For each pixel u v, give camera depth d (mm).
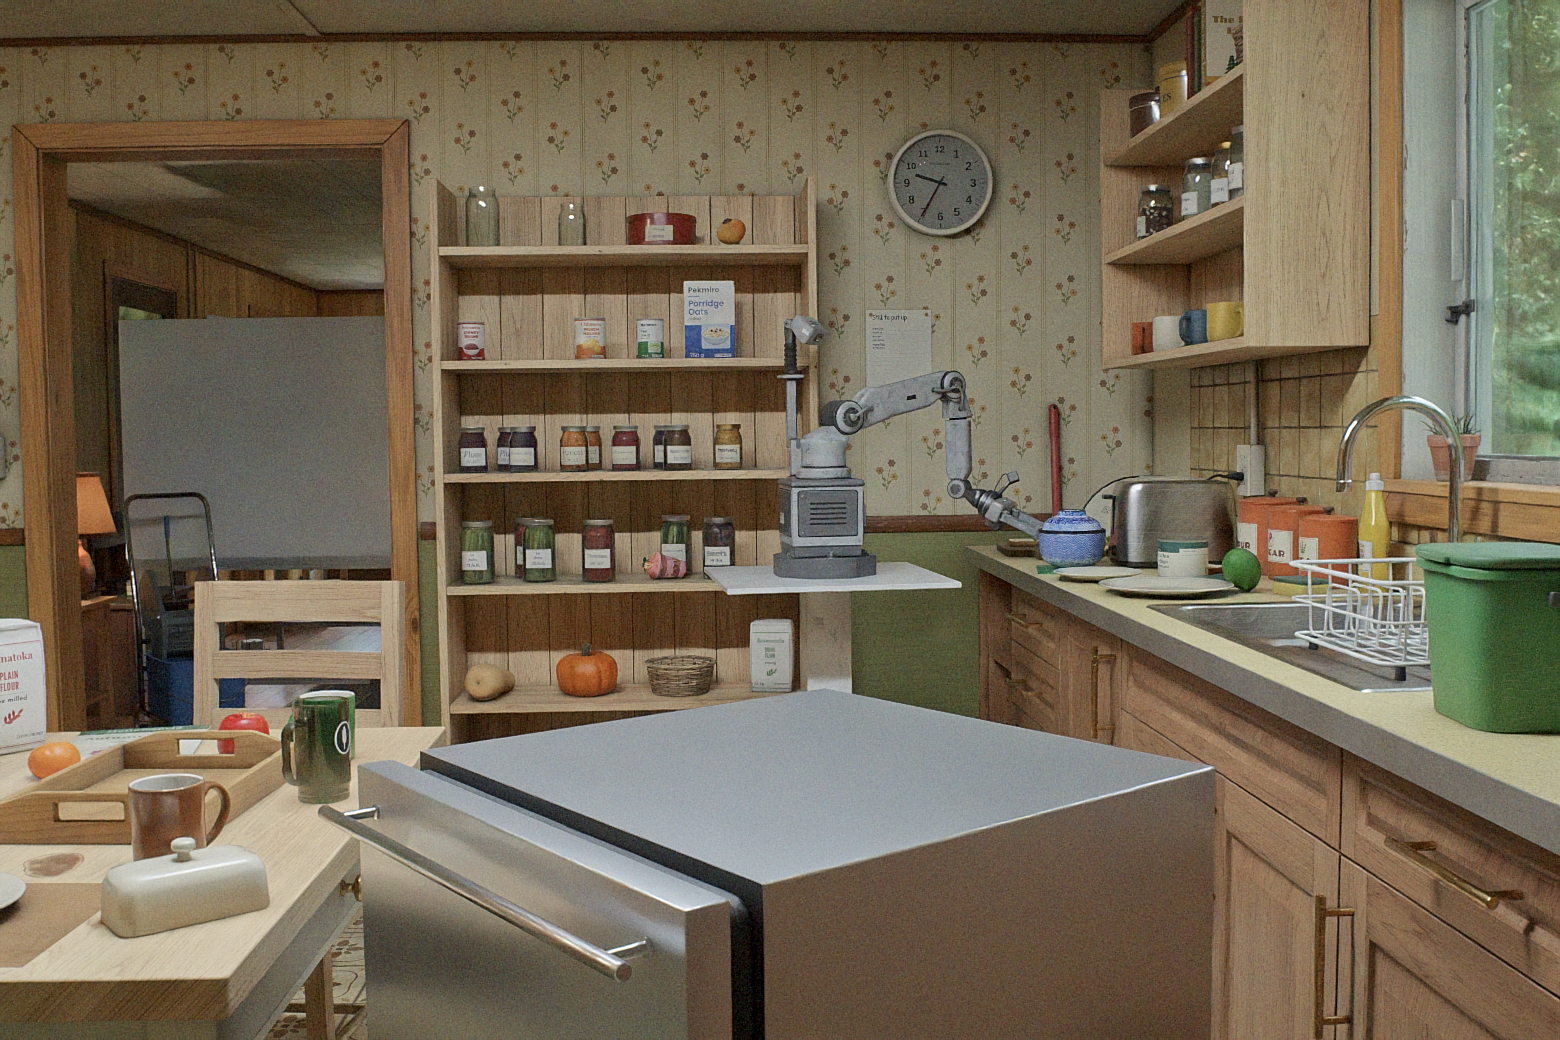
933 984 1179
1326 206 2807
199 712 2741
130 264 7454
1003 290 4196
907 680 4246
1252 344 2815
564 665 3974
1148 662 2401
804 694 1833
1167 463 4111
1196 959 1407
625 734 1601
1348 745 1553
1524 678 1433
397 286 4087
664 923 1043
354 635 8898
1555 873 1231
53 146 4011
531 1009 1211
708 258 3959
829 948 1107
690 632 4189
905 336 4185
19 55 4006
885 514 4214
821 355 4178
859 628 4230
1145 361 3489
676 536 4068
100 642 6034
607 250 3824
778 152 4138
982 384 4208
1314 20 2785
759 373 4157
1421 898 1472
